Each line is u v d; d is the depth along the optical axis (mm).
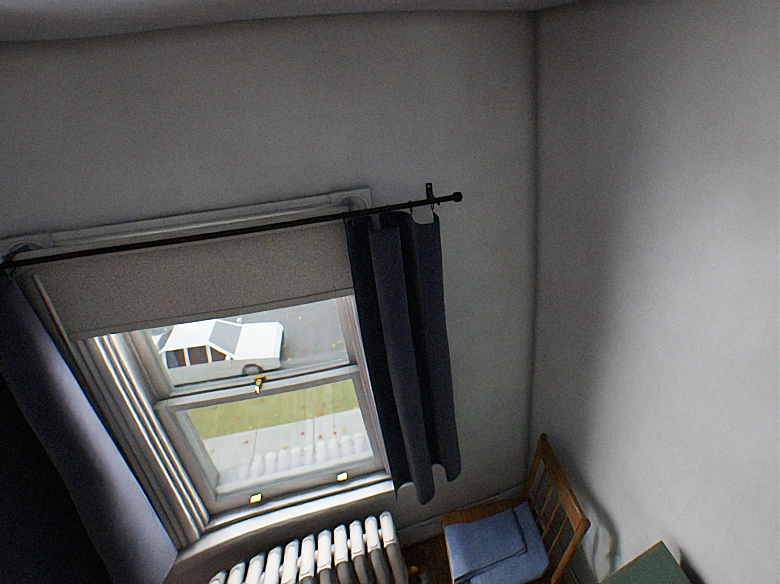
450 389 1182
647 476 843
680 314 728
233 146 923
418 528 1521
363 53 987
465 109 1125
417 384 1102
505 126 1184
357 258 1036
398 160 1090
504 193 1240
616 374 955
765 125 523
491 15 1084
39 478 822
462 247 1233
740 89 556
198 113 873
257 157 951
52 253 743
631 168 832
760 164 538
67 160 775
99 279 824
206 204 928
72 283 801
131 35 773
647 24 725
